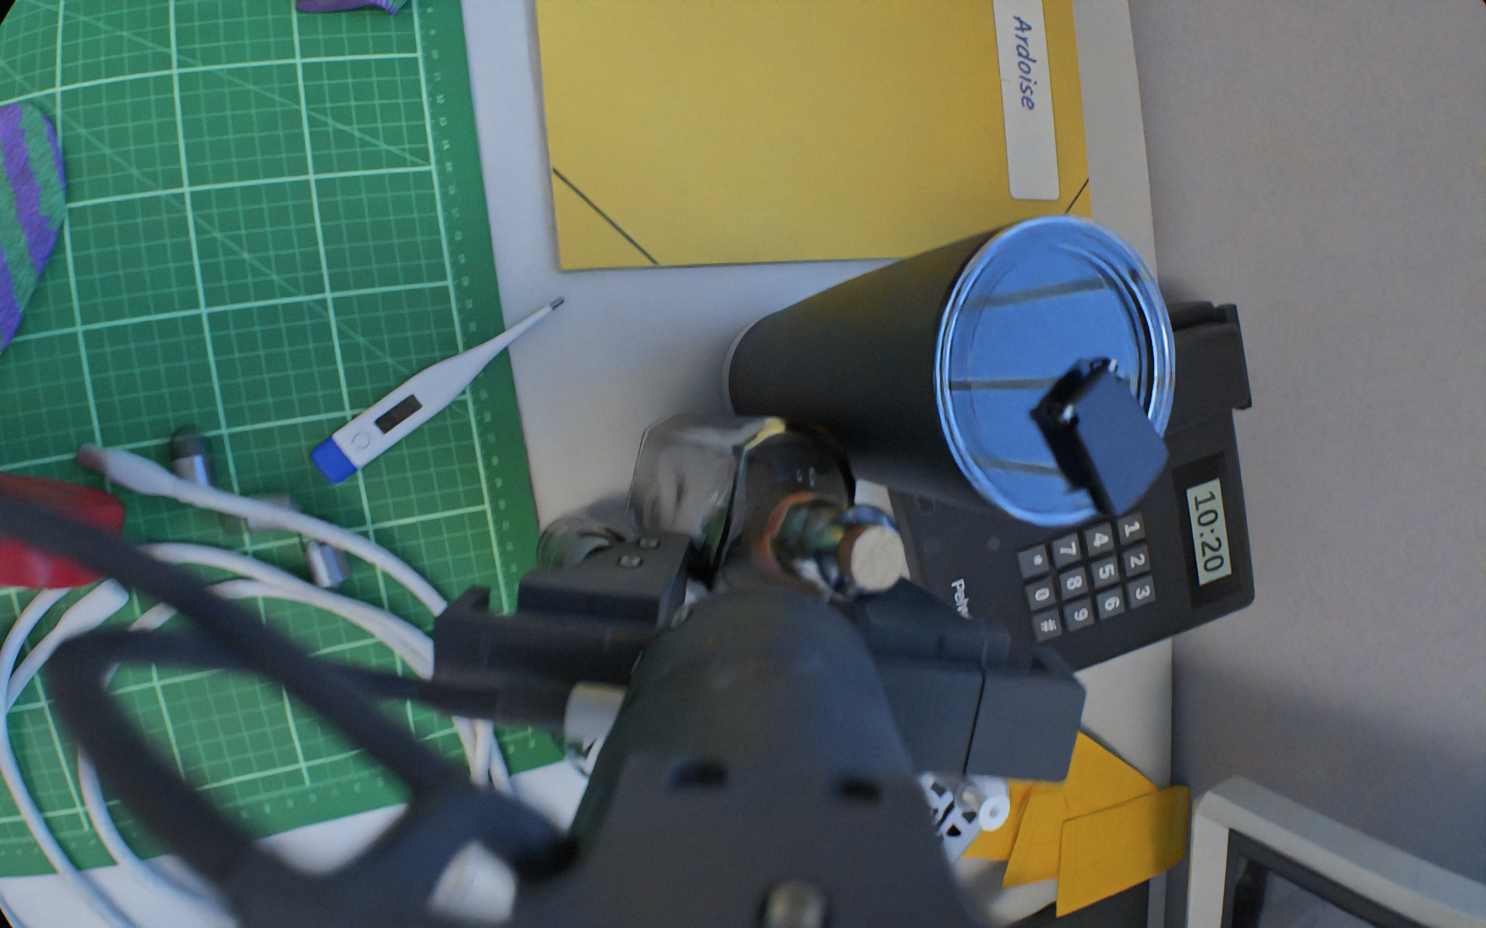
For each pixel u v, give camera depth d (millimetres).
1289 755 448
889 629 175
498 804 61
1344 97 354
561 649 166
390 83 300
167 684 288
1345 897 286
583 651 166
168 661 99
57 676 61
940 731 167
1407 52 316
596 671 167
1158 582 418
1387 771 386
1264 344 429
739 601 153
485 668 167
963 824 369
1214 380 364
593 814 95
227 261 284
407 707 326
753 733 100
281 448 298
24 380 259
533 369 336
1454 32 288
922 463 210
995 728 167
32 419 261
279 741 306
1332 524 405
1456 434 334
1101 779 480
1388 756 385
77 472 269
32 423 261
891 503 407
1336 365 389
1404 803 376
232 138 280
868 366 219
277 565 301
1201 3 418
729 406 359
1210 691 502
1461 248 316
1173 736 539
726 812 70
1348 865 293
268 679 76
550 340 338
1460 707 343
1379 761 390
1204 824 360
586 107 328
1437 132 313
